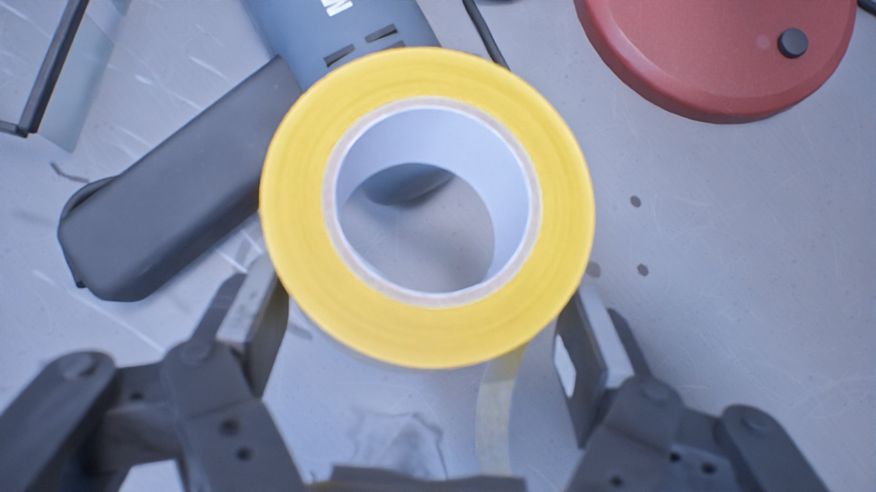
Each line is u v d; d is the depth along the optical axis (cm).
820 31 33.2
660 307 31.7
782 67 32.6
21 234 28.6
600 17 32.1
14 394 27.5
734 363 31.7
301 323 29.5
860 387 32.4
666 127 33.3
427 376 29.8
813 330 32.5
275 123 25.8
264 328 12.8
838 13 33.6
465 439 29.6
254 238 29.8
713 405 31.3
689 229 32.6
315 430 28.8
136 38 30.6
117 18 30.7
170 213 25.3
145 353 28.4
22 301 28.1
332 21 24.6
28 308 28.1
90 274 25.0
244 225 29.9
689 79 31.9
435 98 15.3
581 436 13.2
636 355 13.6
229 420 8.9
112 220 25.2
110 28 30.5
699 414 12.1
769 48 32.6
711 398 31.3
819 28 33.2
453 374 30.0
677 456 11.3
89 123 29.7
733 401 31.4
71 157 29.4
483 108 15.4
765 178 33.5
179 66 30.7
